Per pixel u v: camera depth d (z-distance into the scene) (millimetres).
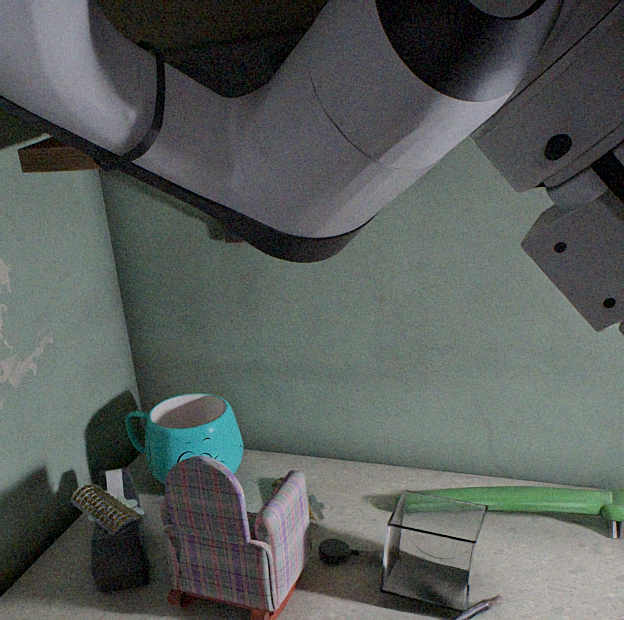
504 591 800
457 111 388
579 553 834
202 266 1018
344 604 814
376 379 985
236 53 703
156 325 1094
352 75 392
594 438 906
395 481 993
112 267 1072
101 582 877
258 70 685
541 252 504
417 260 895
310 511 947
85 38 382
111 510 886
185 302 1055
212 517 752
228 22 871
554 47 431
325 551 870
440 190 851
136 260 1059
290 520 777
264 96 454
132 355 1139
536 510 866
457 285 889
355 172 426
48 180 937
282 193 454
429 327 925
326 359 1002
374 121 399
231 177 461
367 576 846
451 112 388
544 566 824
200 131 450
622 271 489
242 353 1053
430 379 954
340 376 1005
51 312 966
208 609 836
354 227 478
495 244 853
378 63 381
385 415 1003
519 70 388
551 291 852
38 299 942
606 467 916
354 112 401
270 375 1050
